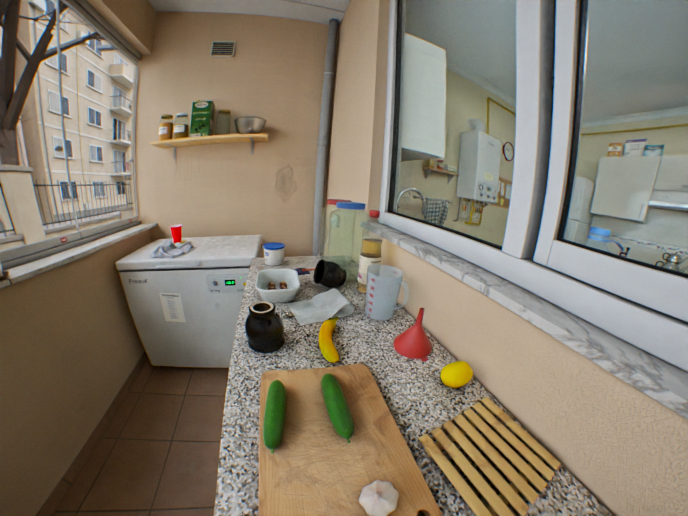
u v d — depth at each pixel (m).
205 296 1.154
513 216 0.389
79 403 0.579
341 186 1.394
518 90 0.309
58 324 0.558
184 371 1.251
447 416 0.323
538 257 0.347
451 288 0.525
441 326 0.558
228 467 0.213
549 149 0.324
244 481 0.199
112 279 0.967
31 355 0.424
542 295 0.326
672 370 0.121
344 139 1.301
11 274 0.375
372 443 0.268
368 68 0.877
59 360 0.534
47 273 0.527
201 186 1.502
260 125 1.339
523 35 0.258
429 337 0.569
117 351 0.927
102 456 0.565
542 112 0.288
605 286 0.220
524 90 0.297
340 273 0.821
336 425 0.276
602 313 0.215
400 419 0.326
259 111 1.445
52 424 0.437
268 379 0.381
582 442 0.181
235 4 0.978
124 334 1.027
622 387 0.152
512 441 0.240
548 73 0.264
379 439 0.275
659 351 0.141
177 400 1.012
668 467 0.094
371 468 0.228
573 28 0.187
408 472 0.219
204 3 0.914
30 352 0.423
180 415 0.923
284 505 0.171
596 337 0.200
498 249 0.450
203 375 1.267
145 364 1.194
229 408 0.313
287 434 0.273
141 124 1.161
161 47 0.996
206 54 1.135
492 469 0.205
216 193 1.560
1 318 0.346
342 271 0.839
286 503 0.173
